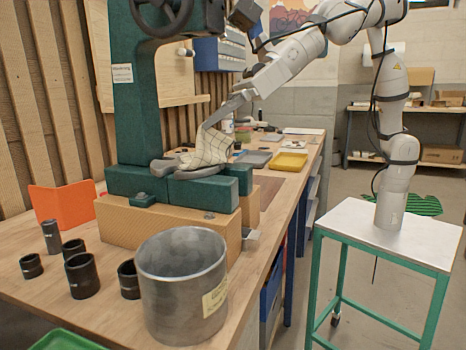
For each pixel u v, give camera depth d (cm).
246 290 44.4
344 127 433.7
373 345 130.1
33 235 62.0
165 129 134.0
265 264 51.0
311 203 186.5
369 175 369.2
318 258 103.0
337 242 216.1
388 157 86.6
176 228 42.9
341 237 93.3
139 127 54.4
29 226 66.1
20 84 70.4
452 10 343.8
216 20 45.5
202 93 163.7
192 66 141.2
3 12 65.3
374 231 92.7
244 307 41.0
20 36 69.3
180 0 43.6
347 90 416.6
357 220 100.4
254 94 50.1
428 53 366.0
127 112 54.5
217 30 46.4
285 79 50.4
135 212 52.2
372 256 197.5
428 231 91.8
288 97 200.7
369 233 91.5
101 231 57.8
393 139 86.0
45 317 41.5
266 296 100.4
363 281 172.8
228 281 46.6
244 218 58.1
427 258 77.7
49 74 77.1
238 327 38.5
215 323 36.1
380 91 82.3
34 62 74.4
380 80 80.9
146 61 53.3
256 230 56.9
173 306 32.6
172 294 32.0
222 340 35.7
